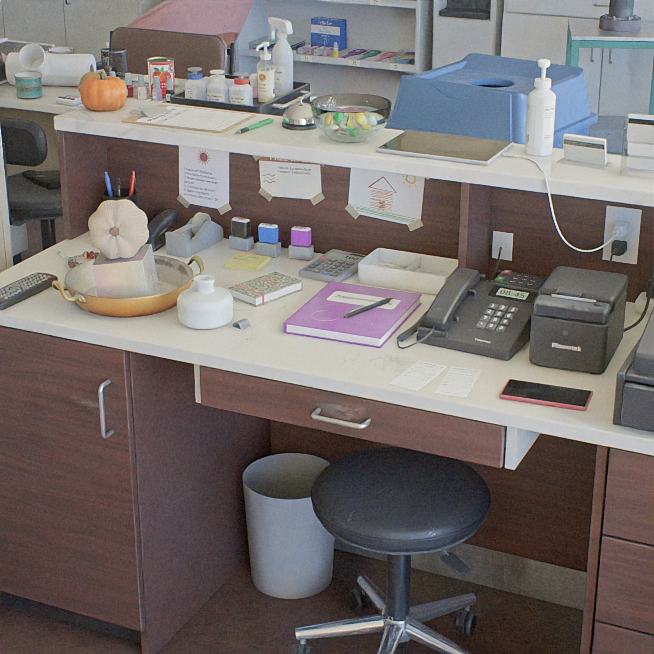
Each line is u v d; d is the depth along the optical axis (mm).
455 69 4576
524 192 2837
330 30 6990
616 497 2323
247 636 3040
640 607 2377
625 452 2286
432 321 2598
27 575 3001
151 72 4451
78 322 2721
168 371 2830
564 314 2463
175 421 2892
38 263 3034
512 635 3042
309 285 2907
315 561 3148
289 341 2632
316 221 3072
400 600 2867
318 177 3030
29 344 2763
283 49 4398
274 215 3113
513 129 4152
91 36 7257
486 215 2858
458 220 2923
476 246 2831
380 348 2601
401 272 2865
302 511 3073
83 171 3176
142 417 2765
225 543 3206
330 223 3059
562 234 2833
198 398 2652
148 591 2906
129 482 2778
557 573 3125
